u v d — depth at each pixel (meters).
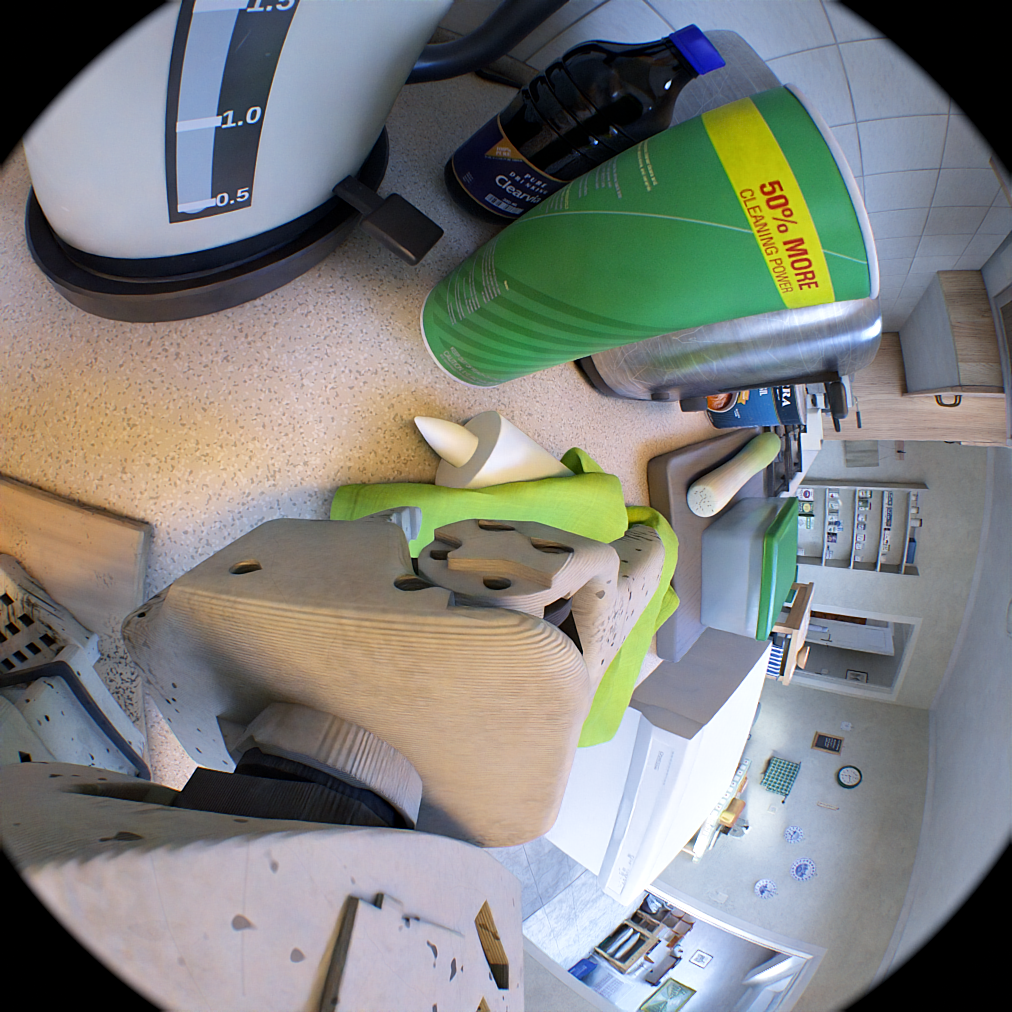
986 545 1.354
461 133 0.166
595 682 0.063
